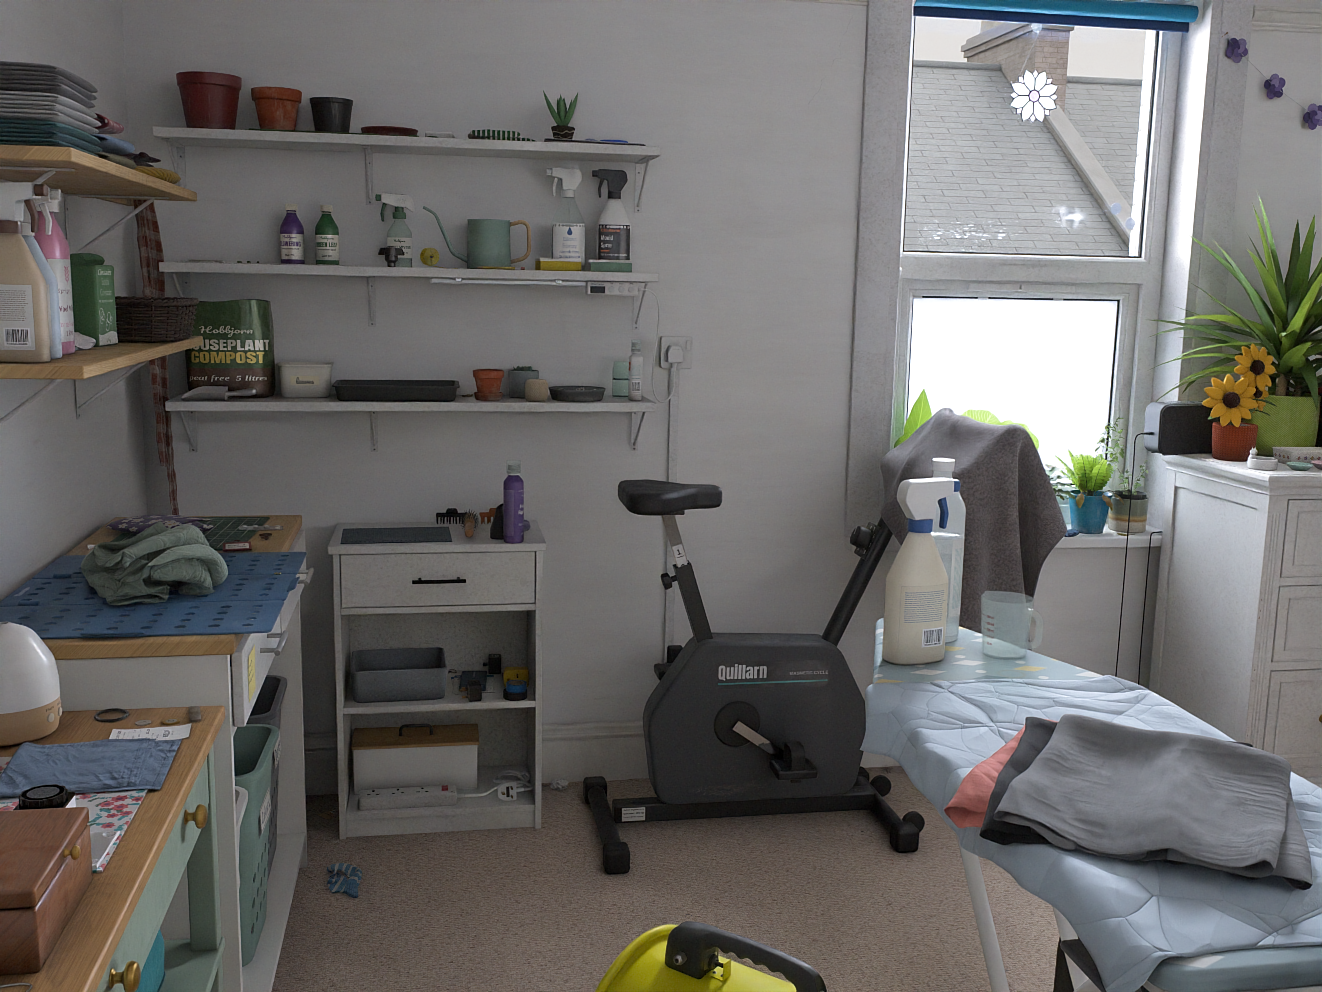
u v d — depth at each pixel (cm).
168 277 325.6
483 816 332.7
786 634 335.1
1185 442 360.6
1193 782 132.4
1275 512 329.6
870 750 161.2
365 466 342.3
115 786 157.2
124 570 211.4
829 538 368.9
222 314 316.0
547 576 356.2
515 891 300.1
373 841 325.1
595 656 362.5
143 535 222.9
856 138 350.6
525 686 330.3
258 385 320.9
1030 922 290.4
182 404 310.4
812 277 355.1
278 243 328.9
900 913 293.4
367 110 327.2
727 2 338.4
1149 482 395.0
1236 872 115.8
